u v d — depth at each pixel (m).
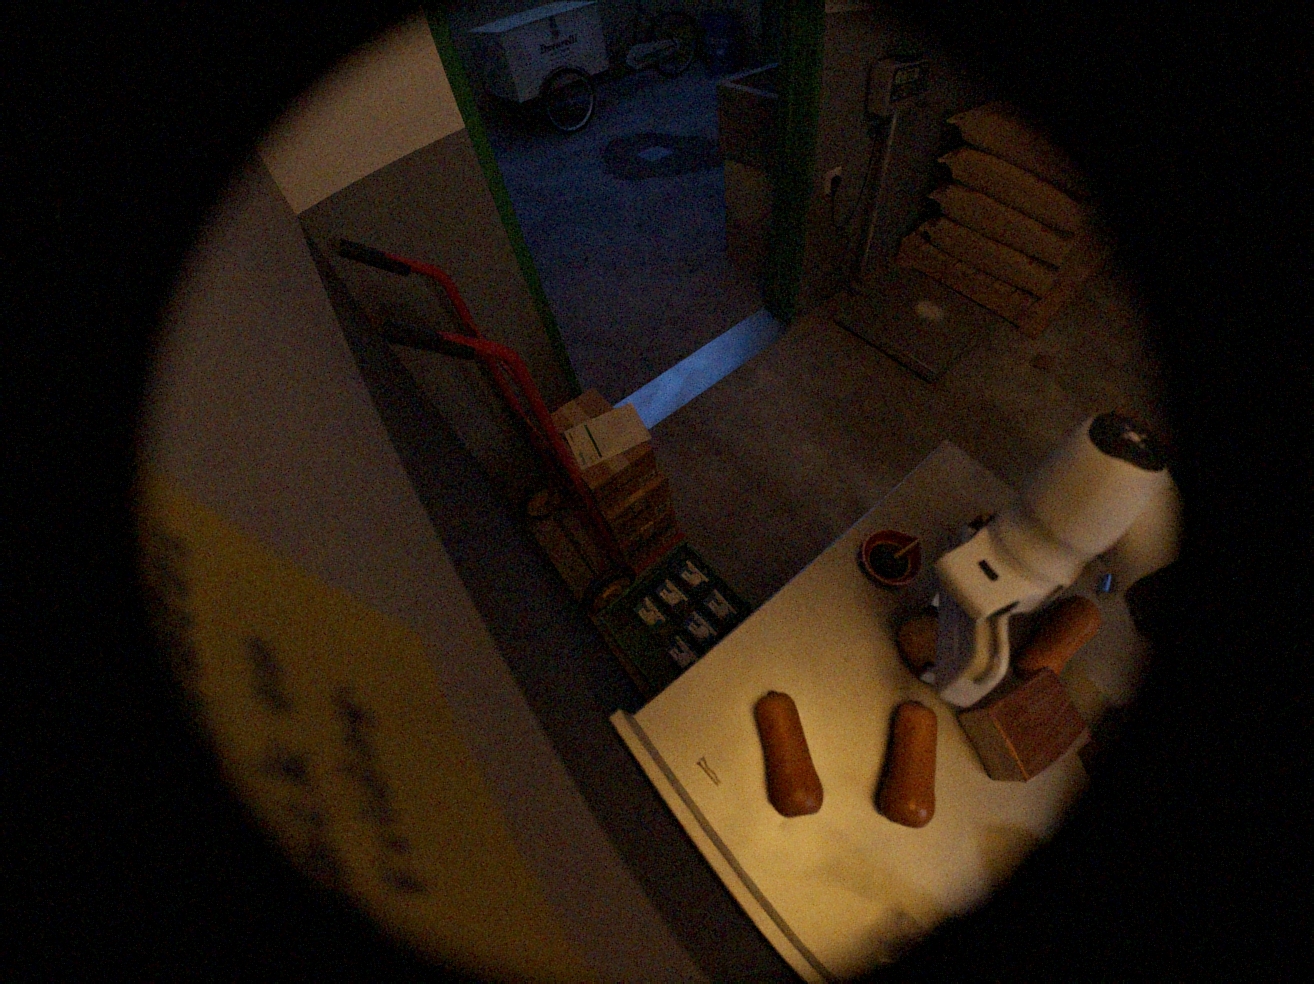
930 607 0.542
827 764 0.507
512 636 0.369
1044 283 1.751
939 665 0.441
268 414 0.190
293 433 0.207
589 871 0.188
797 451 1.767
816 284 2.038
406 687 0.158
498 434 1.475
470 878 0.113
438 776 0.137
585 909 0.158
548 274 2.600
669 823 0.415
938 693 0.422
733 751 0.528
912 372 1.894
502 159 3.636
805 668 0.565
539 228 2.897
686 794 0.489
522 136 3.868
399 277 0.984
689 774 0.521
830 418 1.826
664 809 0.443
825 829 0.472
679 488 1.750
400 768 0.122
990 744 0.449
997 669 0.367
